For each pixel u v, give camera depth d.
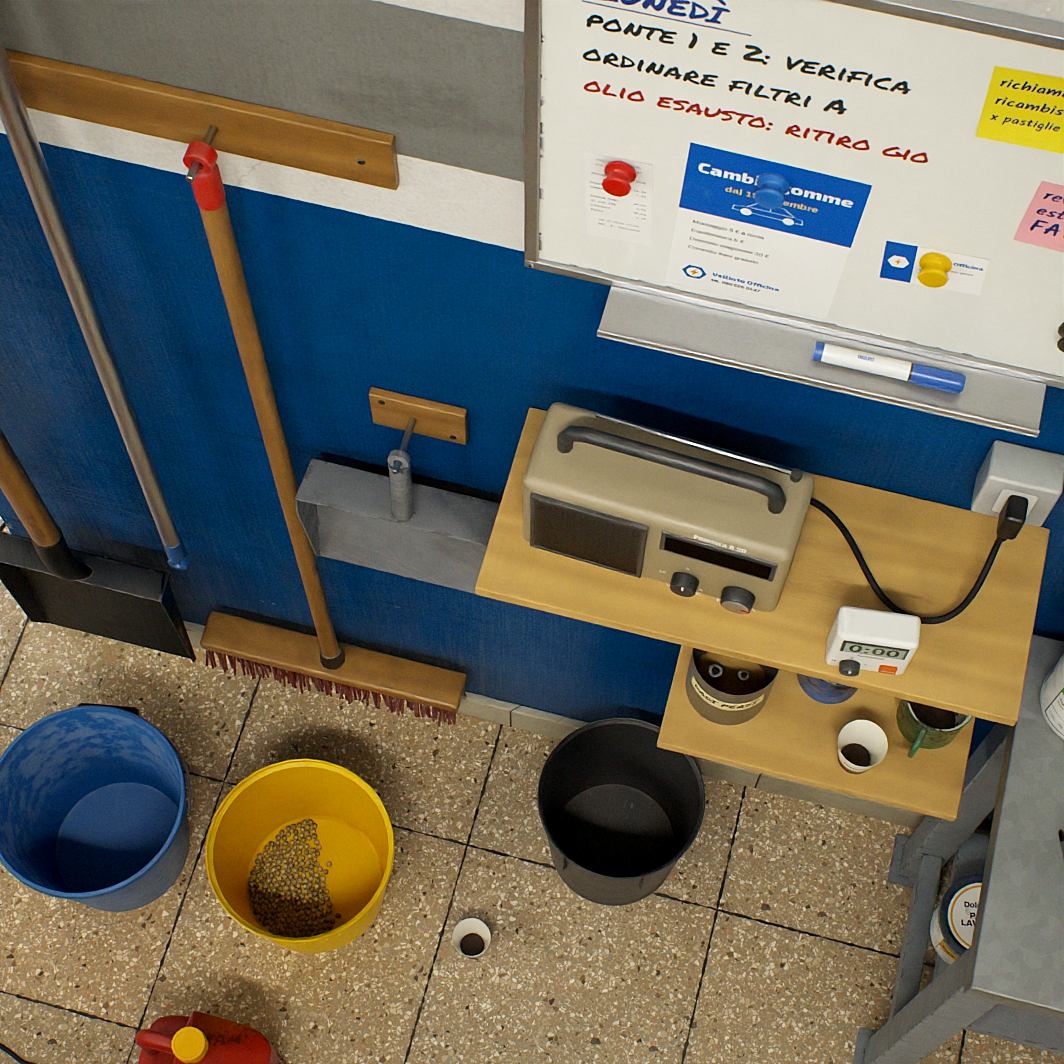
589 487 1.772
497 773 2.948
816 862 2.893
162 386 2.181
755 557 1.761
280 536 2.522
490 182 1.620
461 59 1.474
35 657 3.023
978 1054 2.777
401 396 2.031
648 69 1.409
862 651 1.810
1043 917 1.996
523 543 1.918
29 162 1.656
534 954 2.834
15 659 3.021
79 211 1.855
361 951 2.834
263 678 2.836
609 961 2.830
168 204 1.797
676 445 1.791
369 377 2.021
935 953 2.837
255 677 2.835
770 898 2.870
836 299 1.628
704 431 1.934
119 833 2.902
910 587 1.900
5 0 1.562
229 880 2.759
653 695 2.712
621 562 1.861
